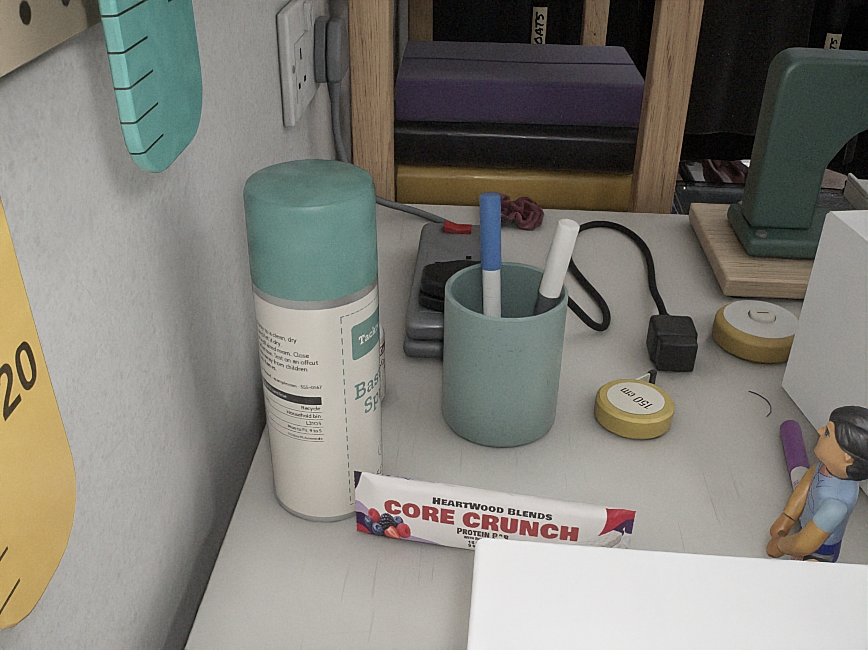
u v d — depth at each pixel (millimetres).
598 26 1434
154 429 418
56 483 206
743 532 489
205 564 509
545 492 517
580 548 278
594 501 511
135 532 398
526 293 569
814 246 731
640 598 261
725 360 643
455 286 548
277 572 460
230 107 521
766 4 1420
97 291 348
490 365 519
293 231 399
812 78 678
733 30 1450
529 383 527
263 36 590
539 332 510
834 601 260
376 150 886
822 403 559
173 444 446
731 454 549
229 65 515
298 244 402
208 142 482
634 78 944
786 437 548
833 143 704
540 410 544
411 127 953
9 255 182
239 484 580
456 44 1061
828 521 340
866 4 1419
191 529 481
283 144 667
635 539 484
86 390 341
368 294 435
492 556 274
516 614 255
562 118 938
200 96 300
